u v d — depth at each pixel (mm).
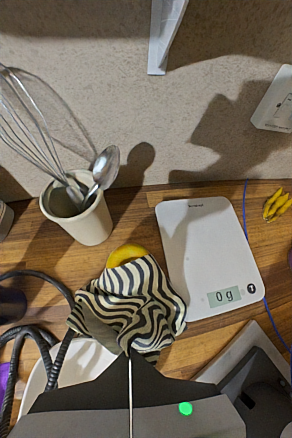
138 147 244
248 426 129
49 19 95
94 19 99
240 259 263
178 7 74
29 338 186
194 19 108
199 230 281
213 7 103
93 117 184
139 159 268
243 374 176
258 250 294
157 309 170
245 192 358
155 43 119
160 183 342
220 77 159
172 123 214
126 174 297
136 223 295
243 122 225
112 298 192
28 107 149
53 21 96
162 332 157
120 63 134
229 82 165
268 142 270
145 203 316
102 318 197
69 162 242
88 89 151
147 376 63
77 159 240
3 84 121
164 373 194
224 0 101
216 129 233
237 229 289
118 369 69
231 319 234
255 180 382
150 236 286
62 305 221
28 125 168
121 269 187
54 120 174
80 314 188
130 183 324
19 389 161
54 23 97
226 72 154
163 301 199
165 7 91
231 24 113
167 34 96
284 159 324
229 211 306
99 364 187
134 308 197
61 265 247
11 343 184
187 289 234
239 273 252
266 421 122
